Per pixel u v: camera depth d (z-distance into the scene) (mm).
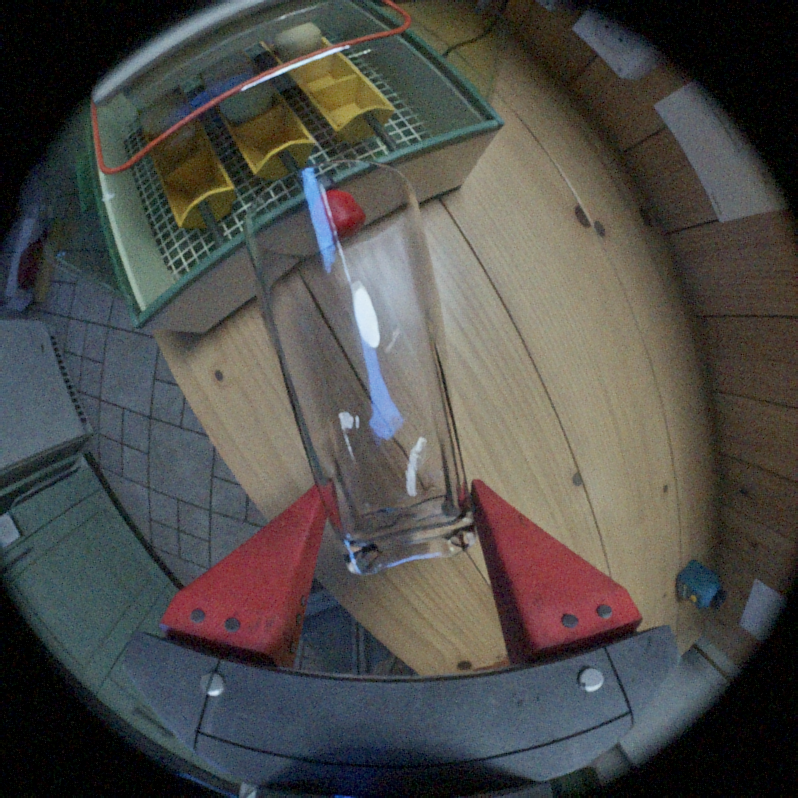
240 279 208
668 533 373
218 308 230
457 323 294
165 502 1132
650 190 278
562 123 270
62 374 934
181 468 1121
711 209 207
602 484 338
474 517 134
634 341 317
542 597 75
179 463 1118
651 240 302
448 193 274
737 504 341
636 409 330
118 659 559
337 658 1043
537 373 309
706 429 354
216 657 51
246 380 281
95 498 908
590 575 79
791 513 206
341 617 1038
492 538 105
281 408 288
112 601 716
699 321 320
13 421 570
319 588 1255
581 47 184
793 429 196
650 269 307
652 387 329
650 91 165
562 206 286
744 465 311
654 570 383
